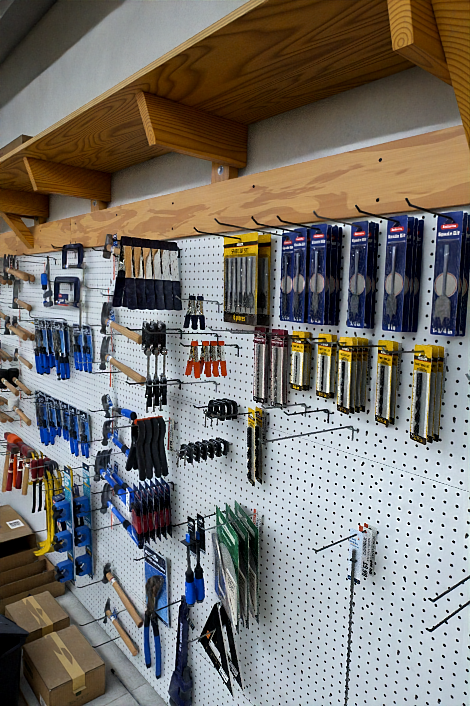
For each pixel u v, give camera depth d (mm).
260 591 1491
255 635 1518
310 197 1245
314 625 1331
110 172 2173
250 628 1534
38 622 2202
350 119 1227
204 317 1524
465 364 990
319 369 1238
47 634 2113
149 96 1287
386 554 1150
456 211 927
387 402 1073
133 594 2110
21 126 3037
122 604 2194
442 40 795
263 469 1455
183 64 1120
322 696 1328
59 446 2676
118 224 2013
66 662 1959
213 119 1422
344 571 1246
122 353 2082
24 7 2610
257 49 1040
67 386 2552
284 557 1406
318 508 1301
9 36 2918
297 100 1303
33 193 2700
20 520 3080
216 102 1336
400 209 1059
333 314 1193
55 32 2577
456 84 829
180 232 1683
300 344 1258
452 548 1028
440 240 956
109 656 2179
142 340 1737
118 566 2206
